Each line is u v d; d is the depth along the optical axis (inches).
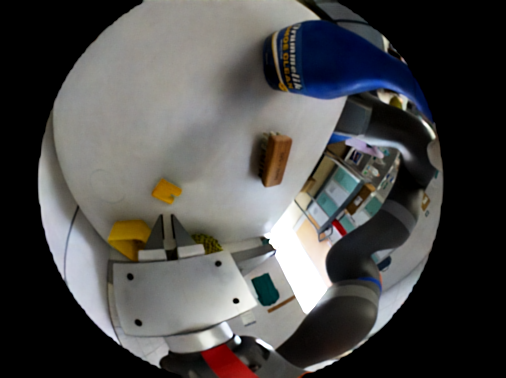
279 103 6.37
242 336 2.42
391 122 6.72
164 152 6.00
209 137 6.43
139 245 9.72
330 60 2.00
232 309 2.87
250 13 2.64
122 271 2.39
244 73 4.83
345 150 71.87
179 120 5.32
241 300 3.23
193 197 8.66
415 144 4.16
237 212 11.56
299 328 3.80
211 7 2.07
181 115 5.21
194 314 2.38
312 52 2.22
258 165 8.83
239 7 2.30
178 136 5.79
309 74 2.83
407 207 4.95
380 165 55.92
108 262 8.56
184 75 4.10
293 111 6.94
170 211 8.73
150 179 6.59
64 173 3.11
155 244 4.16
